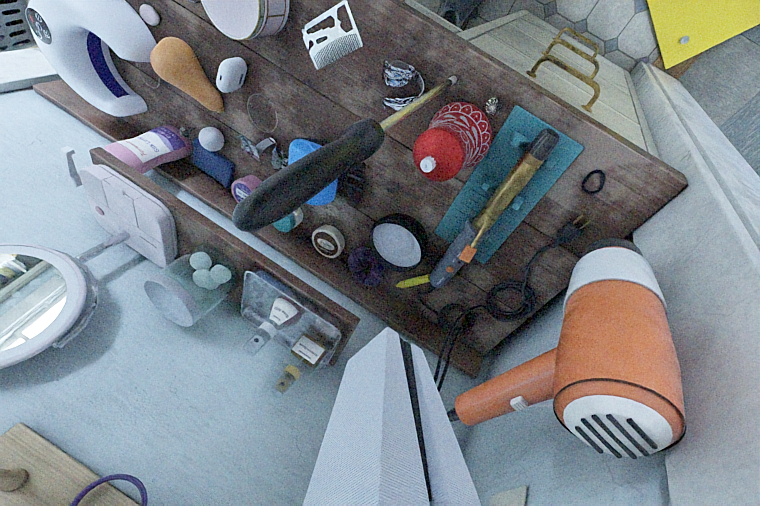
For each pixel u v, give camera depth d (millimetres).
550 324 590
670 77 965
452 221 573
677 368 252
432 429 58
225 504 441
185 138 707
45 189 612
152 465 439
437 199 566
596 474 322
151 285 489
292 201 189
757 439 206
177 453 455
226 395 519
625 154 425
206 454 466
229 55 566
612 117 576
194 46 583
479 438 579
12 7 1647
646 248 425
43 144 667
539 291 587
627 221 468
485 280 620
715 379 250
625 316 272
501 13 1073
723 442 222
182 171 732
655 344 253
